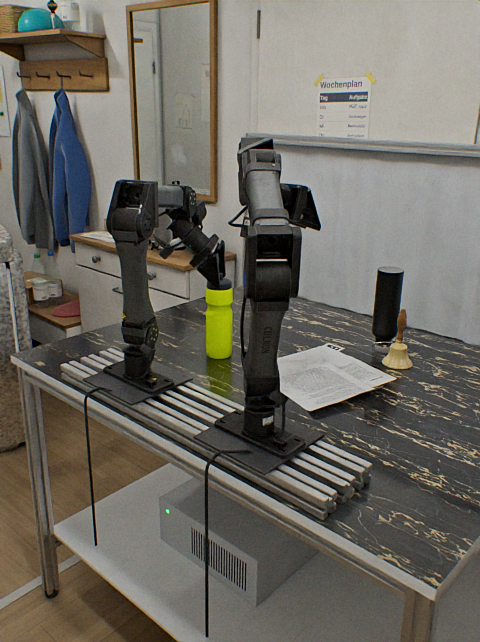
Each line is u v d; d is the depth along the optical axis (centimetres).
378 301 170.2
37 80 323.4
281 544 166.7
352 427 134.5
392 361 165.4
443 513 106.9
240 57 231.2
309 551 180.2
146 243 134.6
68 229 321.4
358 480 112.8
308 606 165.2
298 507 107.6
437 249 184.3
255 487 113.0
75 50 298.2
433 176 179.0
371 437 130.6
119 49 276.4
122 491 211.9
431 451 125.8
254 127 232.7
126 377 142.9
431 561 95.7
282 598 167.6
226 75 237.9
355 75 197.7
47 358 167.6
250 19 223.9
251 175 106.6
